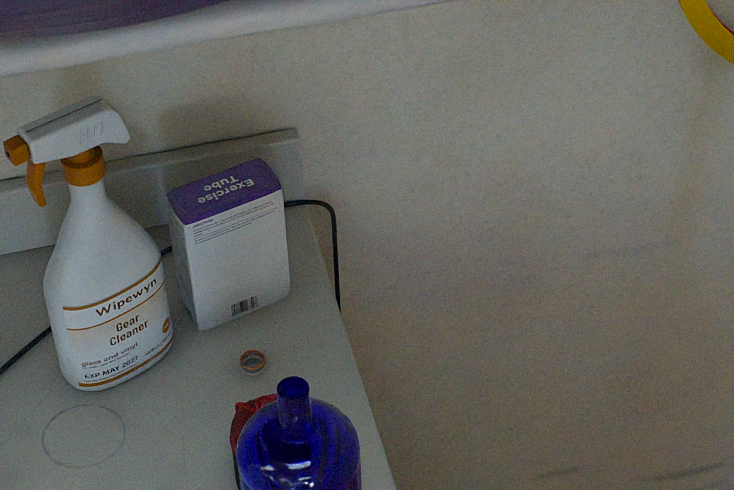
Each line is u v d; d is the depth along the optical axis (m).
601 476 2.079
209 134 1.577
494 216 1.733
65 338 1.423
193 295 1.483
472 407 1.931
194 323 1.516
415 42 1.559
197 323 1.508
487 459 2.003
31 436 1.438
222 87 1.543
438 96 1.609
